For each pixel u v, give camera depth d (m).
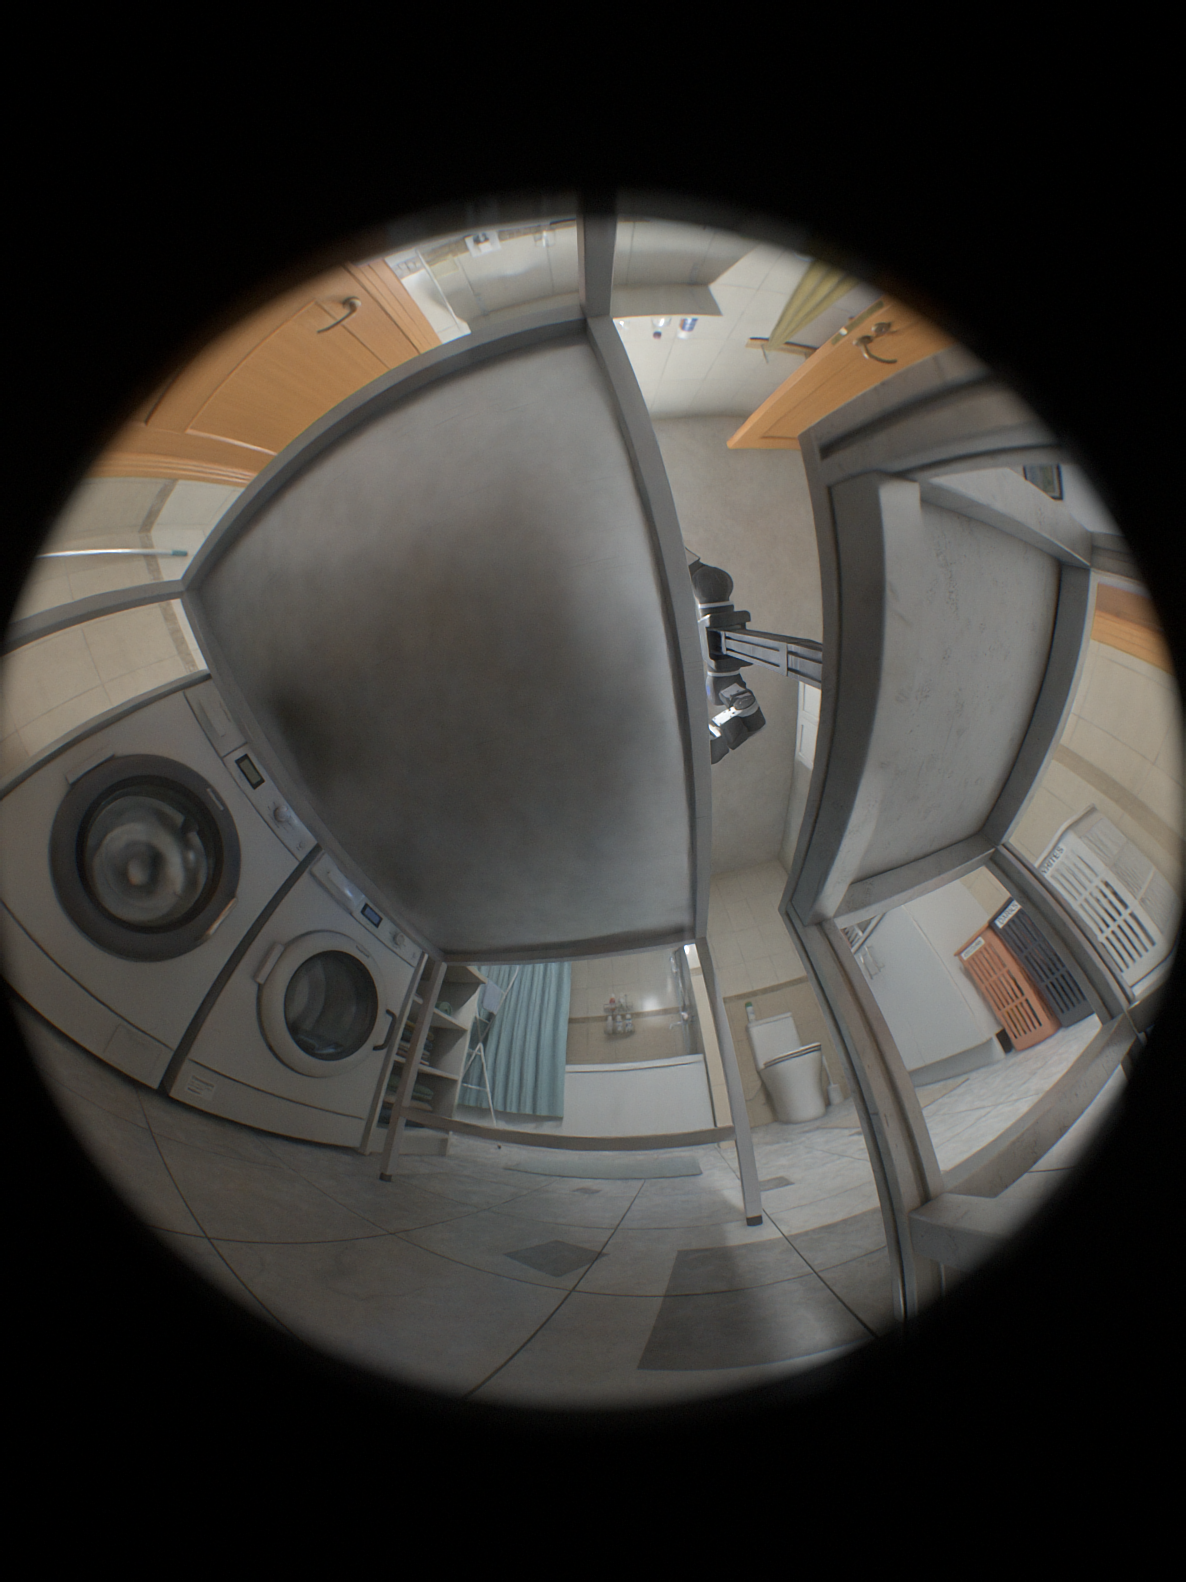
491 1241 0.199
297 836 0.683
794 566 1.463
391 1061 0.728
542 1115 1.282
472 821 0.558
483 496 0.249
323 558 0.266
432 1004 0.767
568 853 0.602
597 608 0.344
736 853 3.101
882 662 0.109
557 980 2.002
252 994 0.421
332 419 0.122
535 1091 1.386
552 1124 1.229
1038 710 0.114
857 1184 0.196
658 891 0.673
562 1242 0.220
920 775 0.188
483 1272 0.118
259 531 0.208
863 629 0.113
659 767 0.485
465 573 0.311
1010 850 0.185
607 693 0.415
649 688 0.409
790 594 1.592
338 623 0.330
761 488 1.161
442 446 0.198
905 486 0.050
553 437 0.203
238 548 0.212
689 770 0.480
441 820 0.558
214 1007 0.317
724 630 0.640
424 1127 0.771
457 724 0.442
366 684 0.394
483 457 0.215
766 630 1.778
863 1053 0.145
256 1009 0.416
